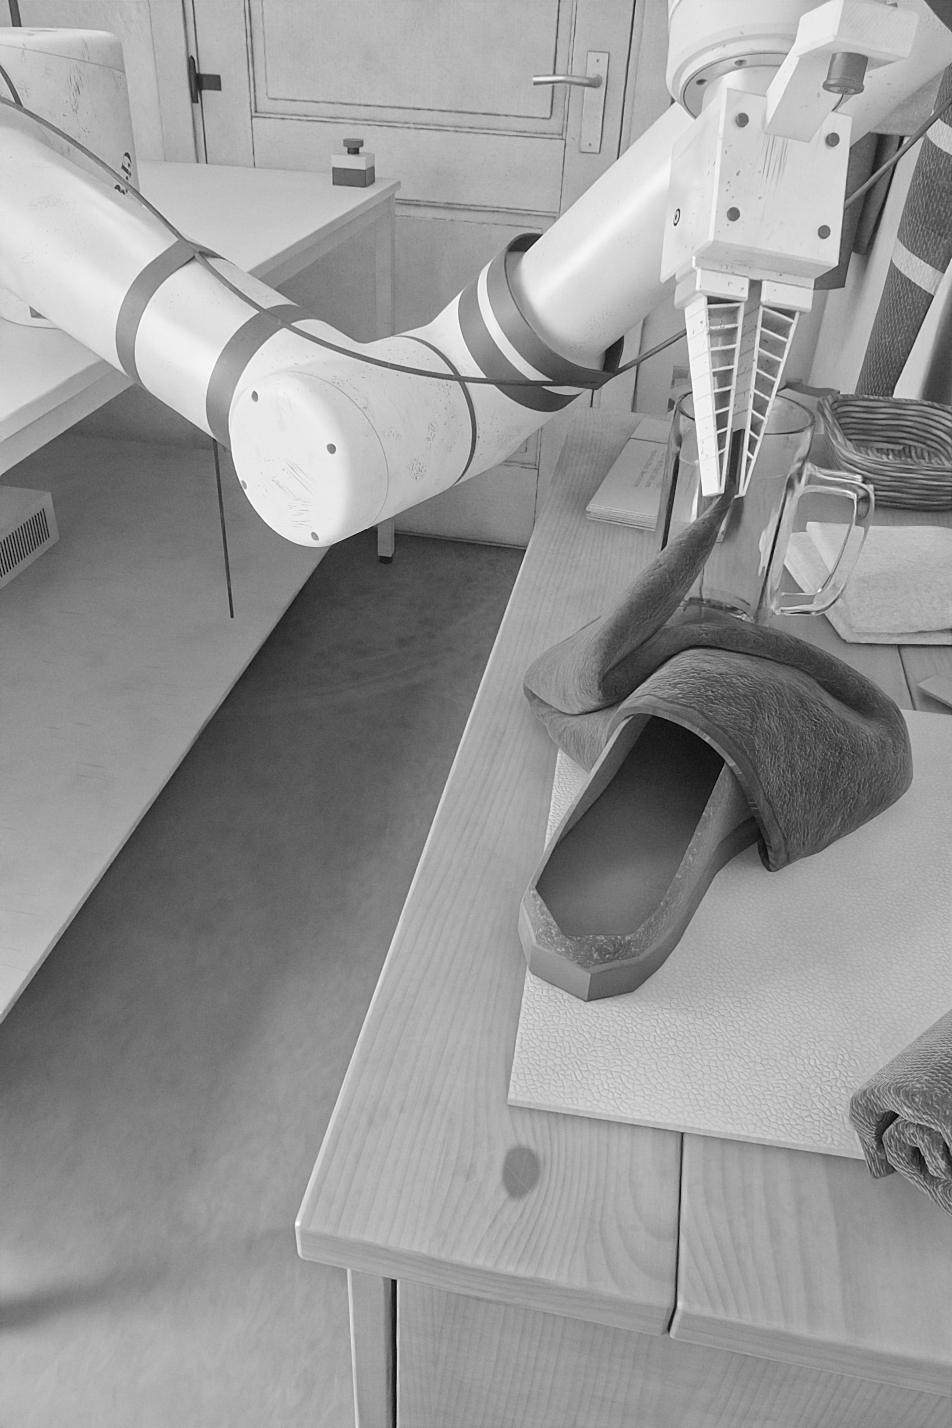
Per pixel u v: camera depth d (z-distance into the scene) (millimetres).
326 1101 1361
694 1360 389
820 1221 374
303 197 1916
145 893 1647
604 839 493
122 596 1946
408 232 2316
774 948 474
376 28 2106
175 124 2262
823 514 882
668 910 444
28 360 1085
